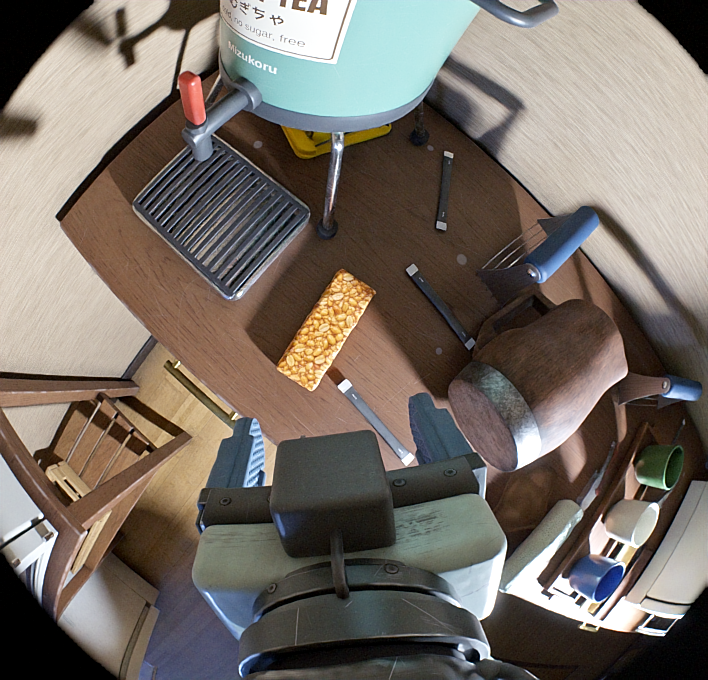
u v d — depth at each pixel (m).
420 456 0.201
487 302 0.466
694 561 0.359
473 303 0.462
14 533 0.179
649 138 0.290
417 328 0.443
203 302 0.396
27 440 0.577
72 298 0.534
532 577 0.445
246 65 0.229
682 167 0.278
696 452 0.563
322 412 0.411
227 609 0.094
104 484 0.467
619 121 0.307
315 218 0.431
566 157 0.413
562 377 0.332
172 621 1.010
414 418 0.198
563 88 0.328
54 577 0.262
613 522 0.444
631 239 0.431
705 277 0.354
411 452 0.427
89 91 0.262
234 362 0.397
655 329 0.514
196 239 0.379
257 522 0.120
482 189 0.484
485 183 0.487
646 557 0.486
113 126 0.355
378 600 0.075
